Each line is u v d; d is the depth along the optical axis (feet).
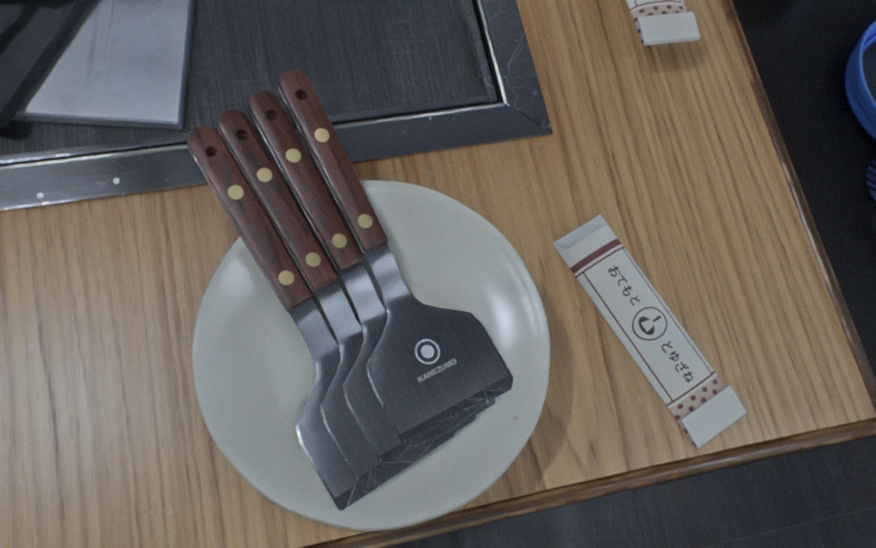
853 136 2.511
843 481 3.597
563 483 1.175
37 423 1.114
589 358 1.242
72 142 1.302
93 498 1.092
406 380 1.050
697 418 1.215
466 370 1.071
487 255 1.128
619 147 1.373
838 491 3.579
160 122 1.303
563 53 1.421
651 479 1.194
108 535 1.079
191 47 1.384
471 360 1.078
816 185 2.443
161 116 1.303
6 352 1.140
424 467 1.035
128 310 1.179
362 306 1.079
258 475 0.984
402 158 1.315
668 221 1.338
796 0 2.659
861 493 3.589
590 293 1.270
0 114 1.238
